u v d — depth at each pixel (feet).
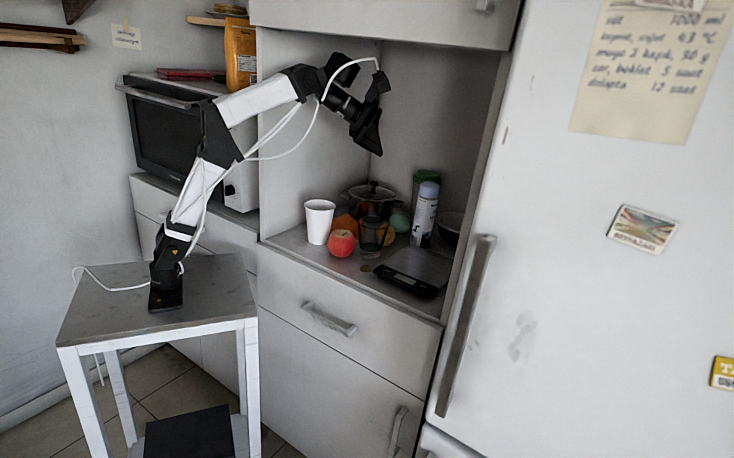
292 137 3.572
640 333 1.689
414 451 3.421
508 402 2.182
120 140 4.706
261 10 2.784
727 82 1.296
